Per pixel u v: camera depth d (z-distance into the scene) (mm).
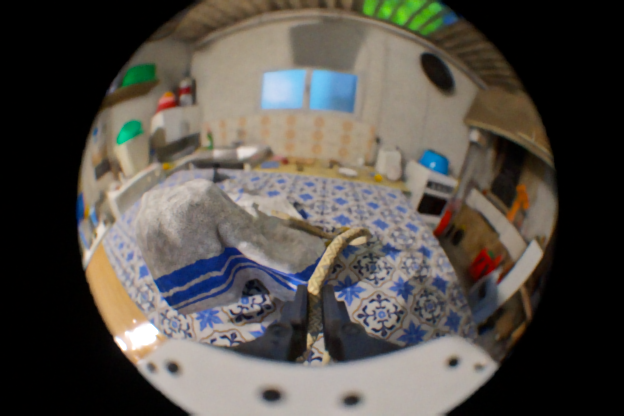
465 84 777
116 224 175
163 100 697
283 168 1291
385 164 1416
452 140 1314
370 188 549
